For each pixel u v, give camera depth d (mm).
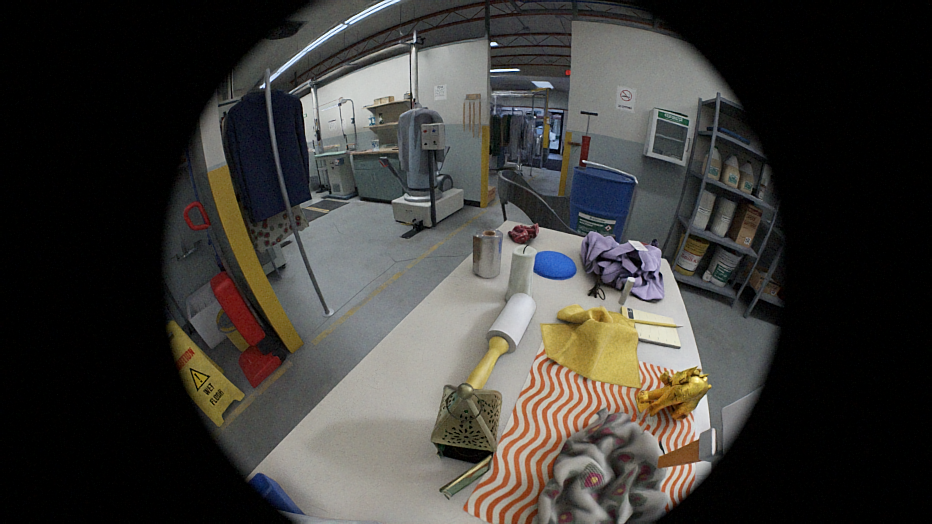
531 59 4840
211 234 762
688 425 225
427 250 2415
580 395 303
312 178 4814
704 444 75
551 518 153
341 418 265
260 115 832
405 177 3389
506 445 249
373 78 3111
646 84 1464
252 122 814
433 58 2597
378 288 1880
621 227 1866
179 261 1046
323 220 3226
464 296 498
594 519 132
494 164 5870
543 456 233
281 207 1157
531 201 1009
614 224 1811
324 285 1892
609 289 516
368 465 217
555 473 185
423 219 2806
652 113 1480
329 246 2507
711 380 1017
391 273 2065
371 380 324
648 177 1902
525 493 195
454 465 228
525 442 251
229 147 766
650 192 1959
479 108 2718
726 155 1353
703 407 242
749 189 1173
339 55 3578
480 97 2680
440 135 2181
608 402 287
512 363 359
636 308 457
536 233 696
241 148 810
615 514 135
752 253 1271
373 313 1635
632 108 1653
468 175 3355
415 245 2507
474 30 3181
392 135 3555
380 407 288
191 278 1176
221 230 905
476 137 3003
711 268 1707
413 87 2656
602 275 521
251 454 659
